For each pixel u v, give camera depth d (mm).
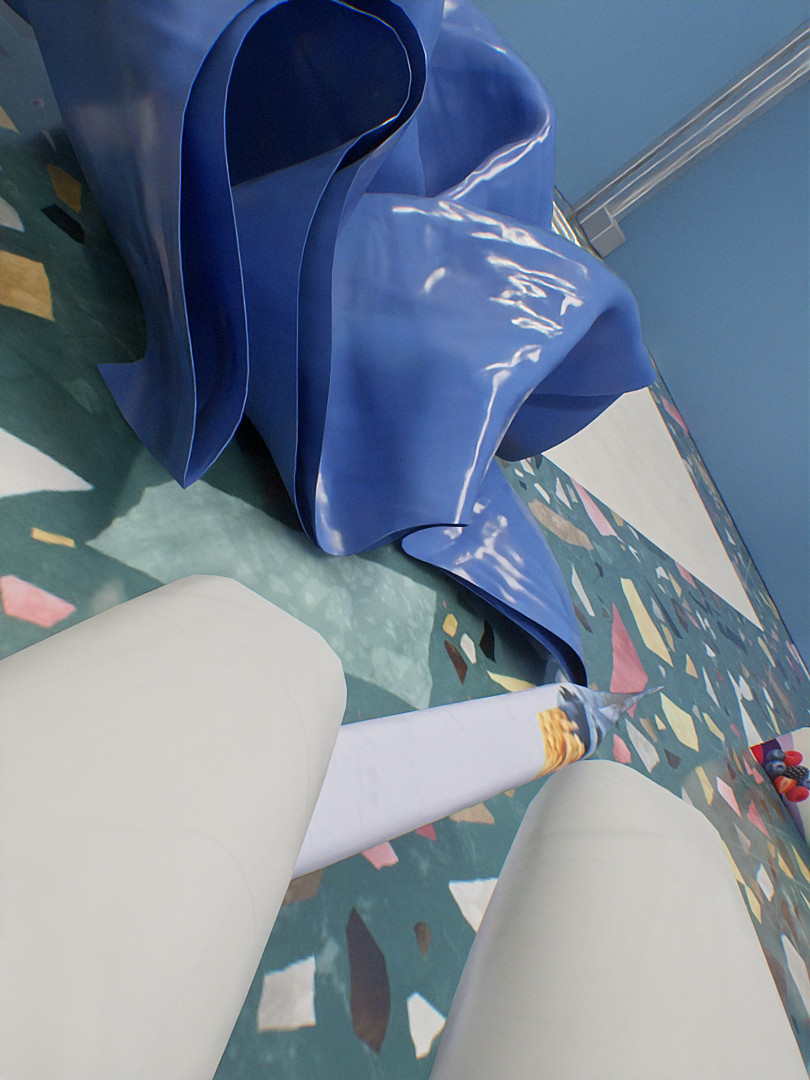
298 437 184
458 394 205
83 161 170
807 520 742
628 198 1022
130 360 191
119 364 184
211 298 161
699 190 970
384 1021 152
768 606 707
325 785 92
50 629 138
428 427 203
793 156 898
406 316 228
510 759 126
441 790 109
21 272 177
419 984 163
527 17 858
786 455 778
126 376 184
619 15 870
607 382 286
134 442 178
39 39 163
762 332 843
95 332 186
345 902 159
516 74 284
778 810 421
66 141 216
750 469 797
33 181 196
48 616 139
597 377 285
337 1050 141
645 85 938
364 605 216
